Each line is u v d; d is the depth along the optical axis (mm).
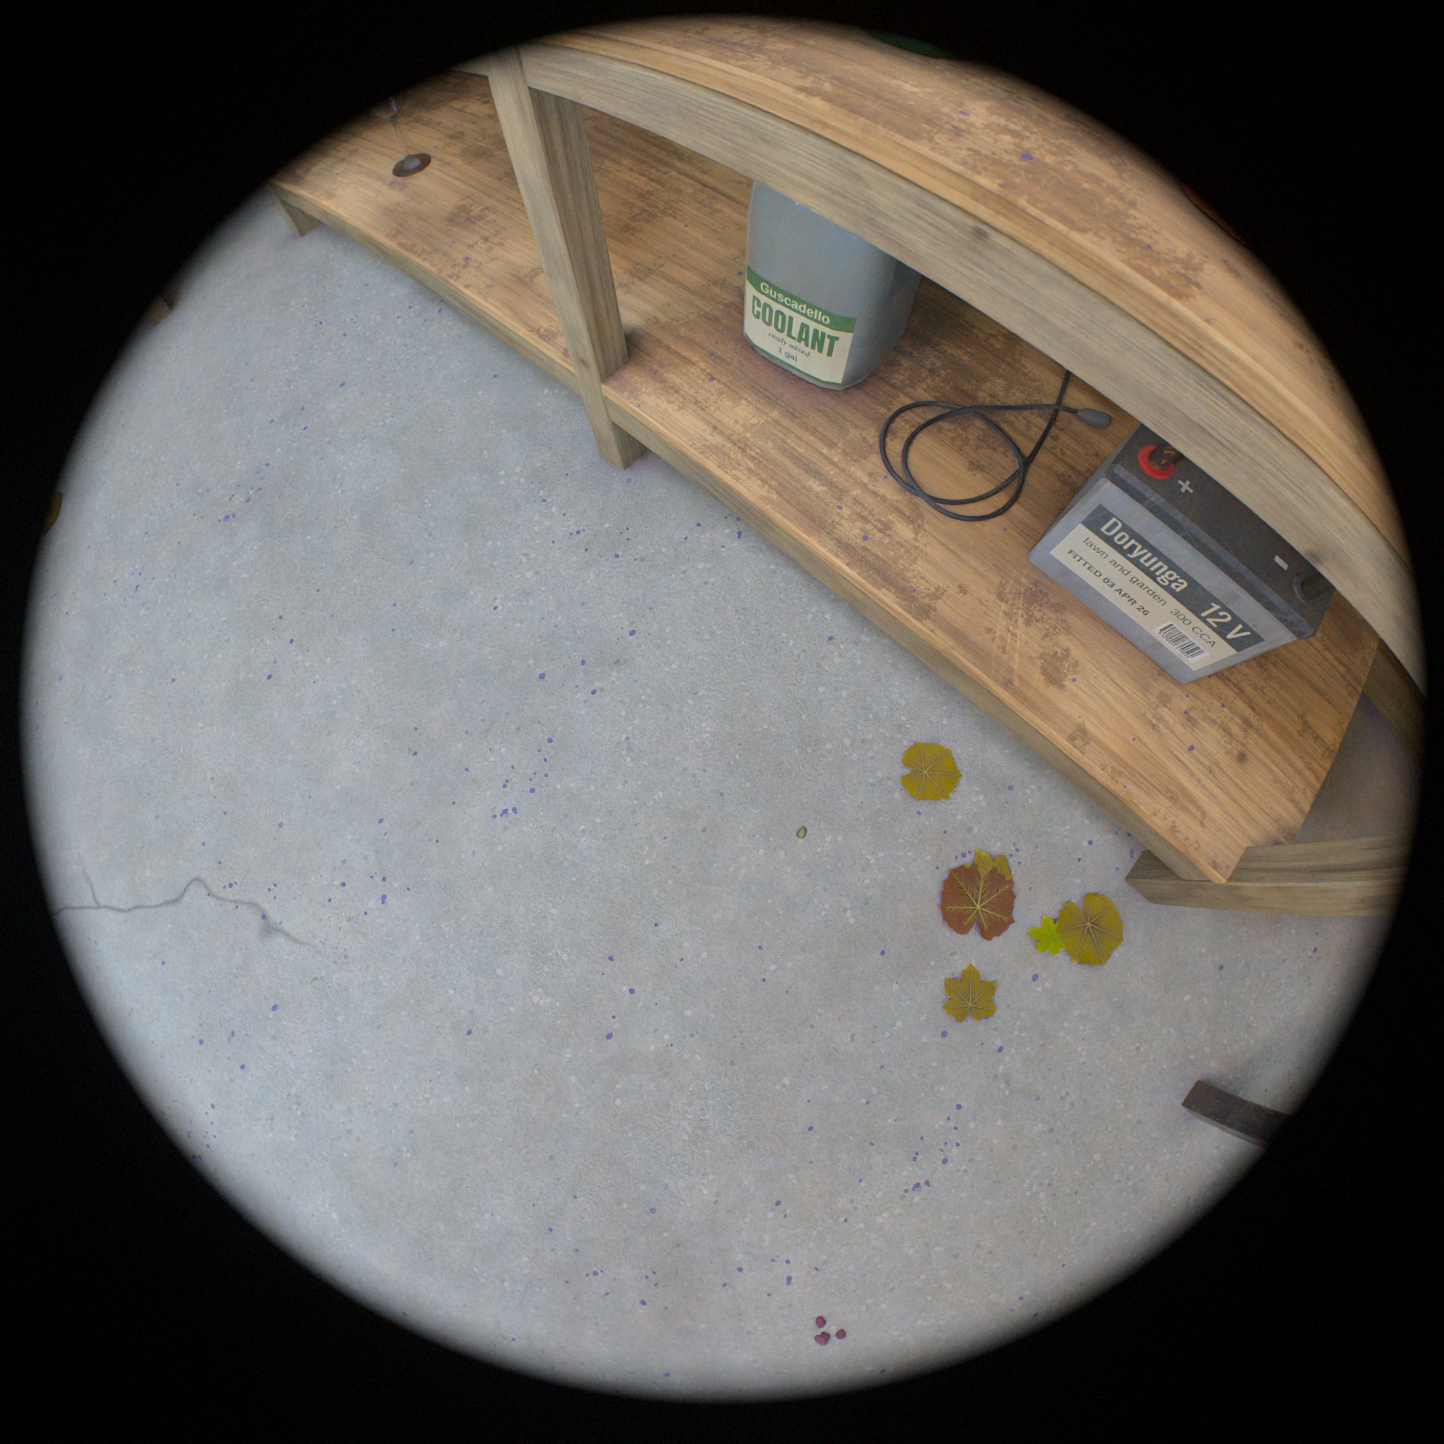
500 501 767
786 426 608
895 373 625
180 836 666
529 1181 583
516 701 705
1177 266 213
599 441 749
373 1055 612
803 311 531
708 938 643
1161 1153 579
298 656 720
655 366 627
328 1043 614
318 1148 586
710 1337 541
